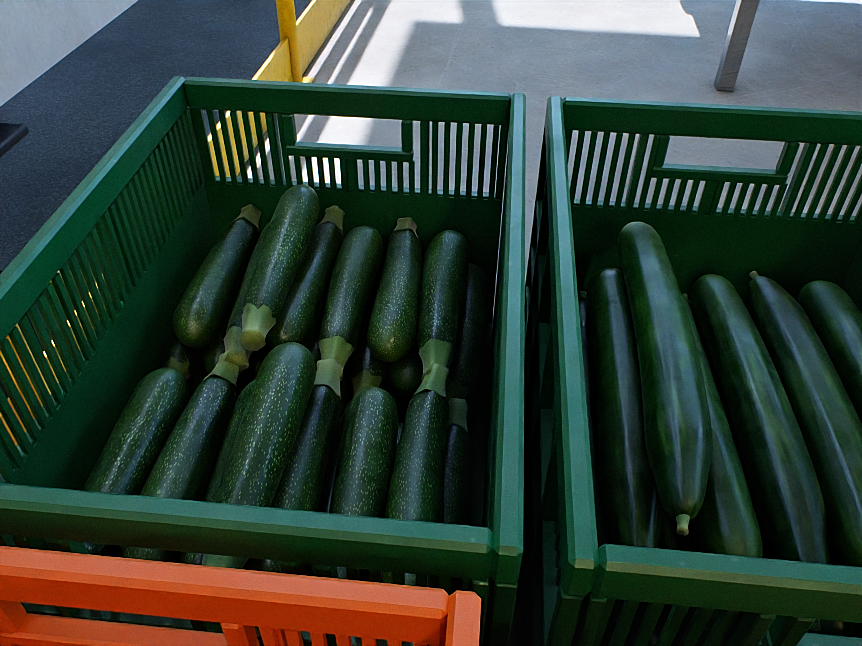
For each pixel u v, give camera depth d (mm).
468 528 349
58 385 554
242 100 734
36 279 515
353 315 668
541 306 618
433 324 652
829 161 711
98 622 380
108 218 609
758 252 786
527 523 614
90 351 596
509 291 483
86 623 380
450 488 566
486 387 811
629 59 1915
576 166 742
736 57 1721
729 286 686
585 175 747
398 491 521
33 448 528
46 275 527
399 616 321
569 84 1795
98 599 339
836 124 686
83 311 581
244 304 634
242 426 519
